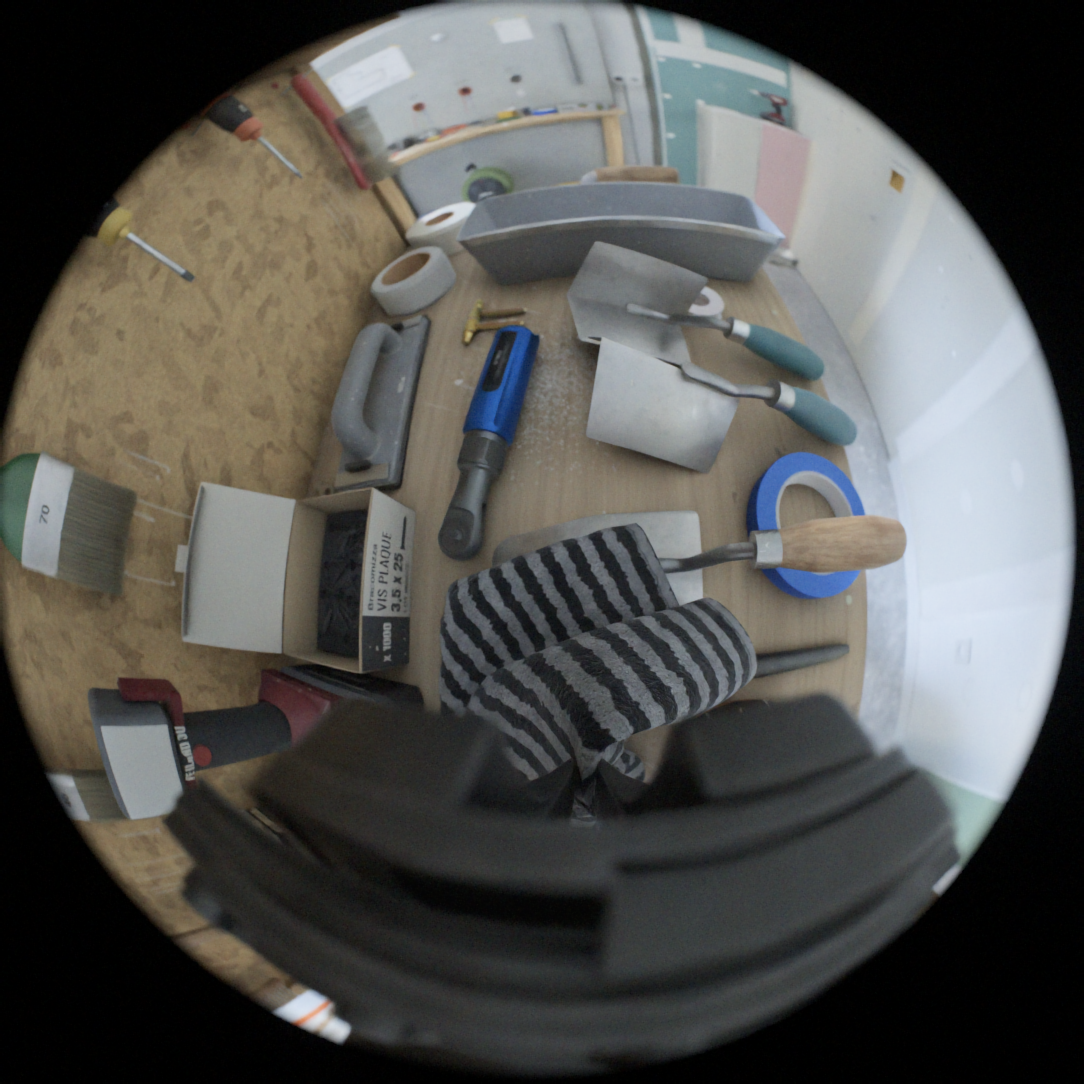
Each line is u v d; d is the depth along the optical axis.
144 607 0.131
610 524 0.245
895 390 0.672
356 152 0.187
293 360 0.280
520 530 0.261
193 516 0.168
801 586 0.184
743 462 0.232
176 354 0.137
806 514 0.210
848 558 0.126
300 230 0.217
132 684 0.069
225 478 0.220
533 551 0.231
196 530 0.177
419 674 0.254
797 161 0.441
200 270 0.122
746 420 0.238
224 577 0.192
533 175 1.119
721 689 0.137
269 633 0.212
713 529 0.228
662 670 0.133
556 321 0.304
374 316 0.388
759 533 0.154
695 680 0.131
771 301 0.256
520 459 0.275
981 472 0.295
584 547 0.221
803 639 0.192
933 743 0.343
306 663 0.283
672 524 0.235
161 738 0.066
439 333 0.339
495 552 0.261
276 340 0.249
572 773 0.092
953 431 0.401
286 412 0.286
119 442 0.101
